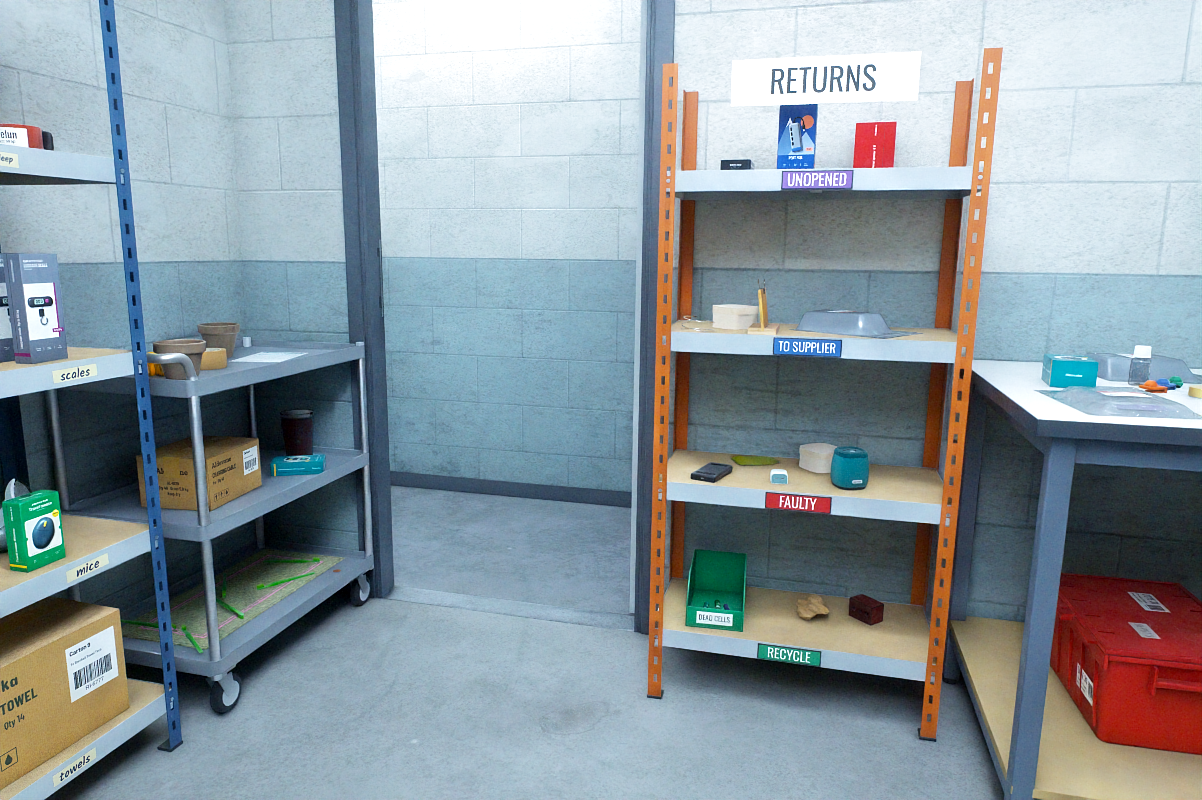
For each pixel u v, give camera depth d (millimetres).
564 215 3577
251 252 2646
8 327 1576
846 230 2161
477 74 3567
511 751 1920
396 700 2131
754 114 2170
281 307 2653
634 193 3480
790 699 2154
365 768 1852
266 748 1922
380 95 3702
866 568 2305
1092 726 1694
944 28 2018
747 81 1821
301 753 1905
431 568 3006
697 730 2011
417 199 3744
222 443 2223
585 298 3618
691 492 2028
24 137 1523
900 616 2201
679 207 2264
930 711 1966
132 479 2275
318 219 2562
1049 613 1452
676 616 2187
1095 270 2025
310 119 2509
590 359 3662
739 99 1832
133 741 1944
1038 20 1964
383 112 3712
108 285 2160
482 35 3531
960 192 2051
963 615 2197
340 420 2670
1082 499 2126
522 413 3795
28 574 1557
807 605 2186
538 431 3790
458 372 3843
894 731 2015
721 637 2075
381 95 3700
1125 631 1680
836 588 2337
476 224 3690
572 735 1986
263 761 1874
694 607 2117
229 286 2610
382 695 2154
